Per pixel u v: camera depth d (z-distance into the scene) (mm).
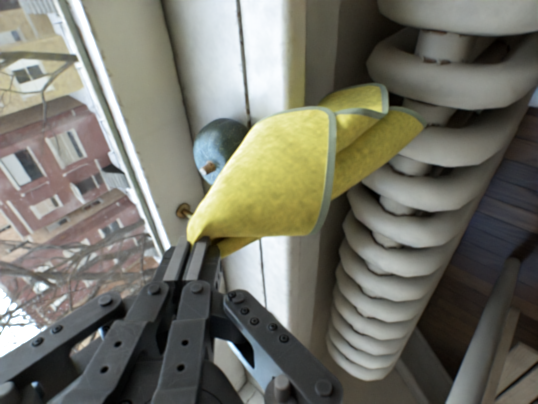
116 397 95
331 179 183
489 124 320
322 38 310
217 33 267
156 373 104
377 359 635
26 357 109
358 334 610
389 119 233
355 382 1097
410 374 1213
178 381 95
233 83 287
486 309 771
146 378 103
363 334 608
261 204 173
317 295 716
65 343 114
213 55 285
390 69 307
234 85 287
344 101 269
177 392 90
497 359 846
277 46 234
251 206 172
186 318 122
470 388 633
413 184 358
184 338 109
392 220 404
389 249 444
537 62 285
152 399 88
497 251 898
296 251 391
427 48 284
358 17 378
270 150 194
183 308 127
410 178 362
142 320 122
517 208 803
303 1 221
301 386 99
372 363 634
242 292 134
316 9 285
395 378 1193
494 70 270
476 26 247
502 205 824
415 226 393
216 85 304
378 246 451
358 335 609
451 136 311
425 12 259
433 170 483
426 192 353
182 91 349
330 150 192
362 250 463
